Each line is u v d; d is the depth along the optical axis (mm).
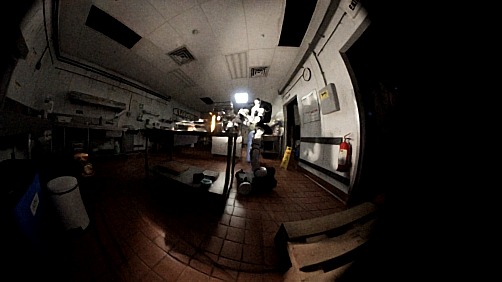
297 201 697
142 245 364
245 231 533
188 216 769
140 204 830
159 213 760
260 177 1320
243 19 908
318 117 1046
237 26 1069
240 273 184
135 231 471
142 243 381
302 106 1587
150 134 1408
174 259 308
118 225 465
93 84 1746
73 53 953
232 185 1439
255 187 1140
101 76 1906
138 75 2682
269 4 520
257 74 2342
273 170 1214
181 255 346
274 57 1531
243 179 1238
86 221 308
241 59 1898
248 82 2881
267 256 245
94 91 1810
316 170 980
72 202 265
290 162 1953
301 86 1518
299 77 1518
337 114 591
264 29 969
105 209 573
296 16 483
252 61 1877
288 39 951
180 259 313
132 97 2980
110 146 2337
